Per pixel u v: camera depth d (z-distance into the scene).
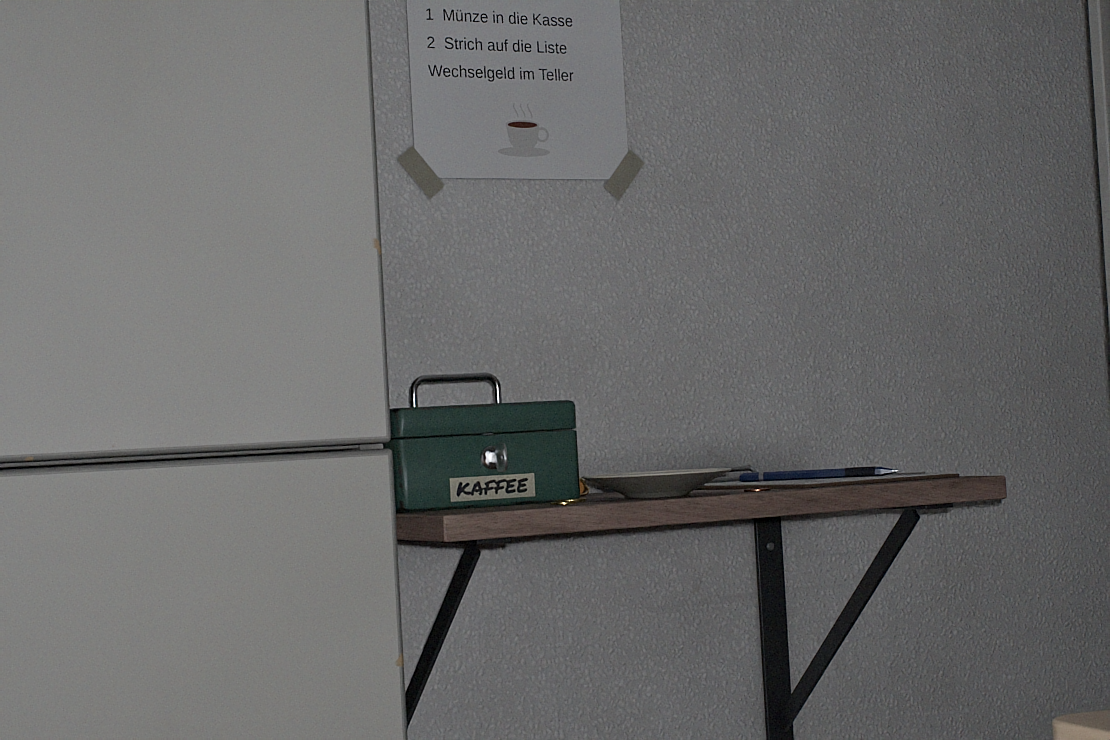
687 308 1.868
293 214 1.221
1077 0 2.097
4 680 1.130
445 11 1.775
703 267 1.878
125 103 1.179
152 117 1.186
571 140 1.823
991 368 2.021
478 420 1.574
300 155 1.225
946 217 2.006
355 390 1.233
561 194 1.817
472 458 1.570
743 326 1.894
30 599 1.139
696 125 1.884
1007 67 2.051
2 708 1.129
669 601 1.843
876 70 1.979
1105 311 2.090
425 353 1.749
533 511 1.465
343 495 1.225
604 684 1.808
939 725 1.968
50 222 1.156
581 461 1.811
